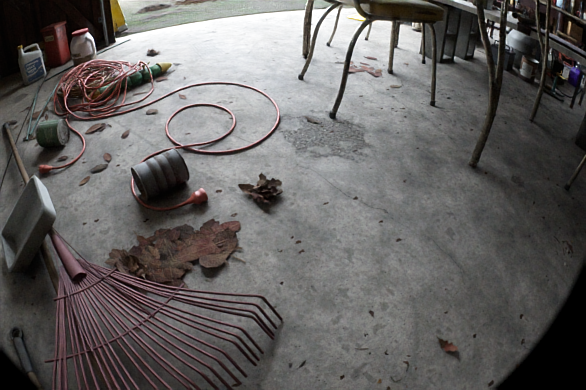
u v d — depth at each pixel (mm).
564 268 474
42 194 585
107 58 1914
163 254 648
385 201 798
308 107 1252
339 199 813
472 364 364
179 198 818
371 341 467
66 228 689
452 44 1812
